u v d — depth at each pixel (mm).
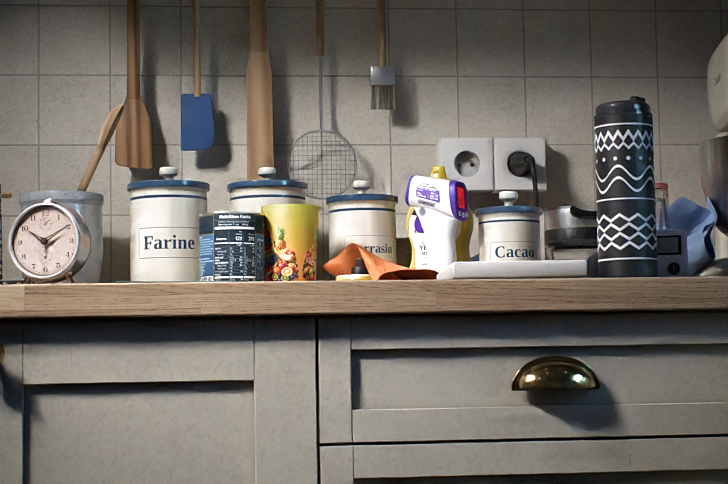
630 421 1956
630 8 2627
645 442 1956
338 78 2561
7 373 1875
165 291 1885
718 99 2307
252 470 1906
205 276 2233
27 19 2512
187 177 2519
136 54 2489
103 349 1891
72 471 1882
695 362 1980
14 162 2490
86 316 1872
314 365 1917
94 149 2506
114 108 2329
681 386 1975
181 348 1901
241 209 2368
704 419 1967
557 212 2211
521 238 2286
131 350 1894
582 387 1928
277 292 1900
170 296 1885
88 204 2350
